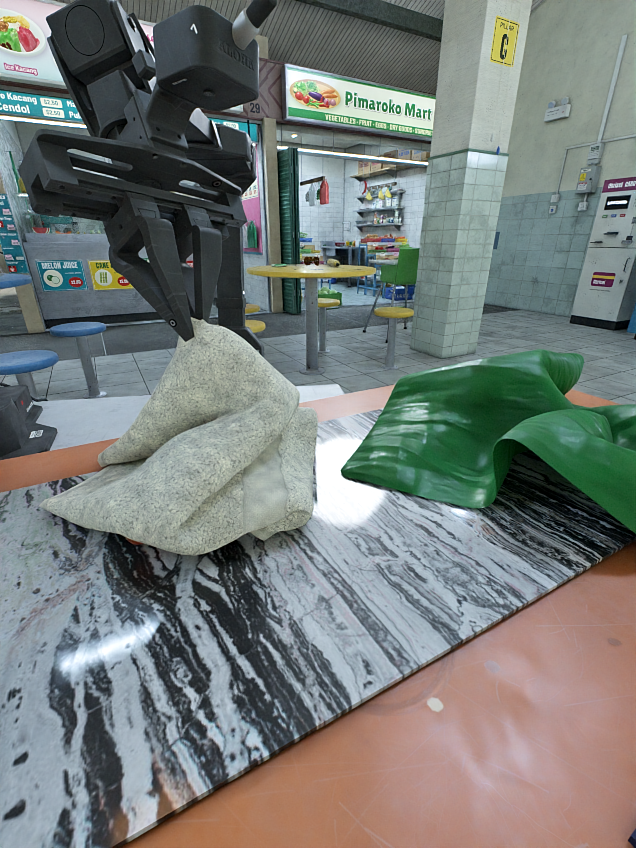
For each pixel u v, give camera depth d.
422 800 0.139
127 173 0.267
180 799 0.137
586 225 4.943
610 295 4.501
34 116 3.870
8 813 0.133
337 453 0.359
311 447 0.312
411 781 0.144
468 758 0.151
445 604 0.210
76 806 0.135
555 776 0.146
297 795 0.140
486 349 3.764
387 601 0.212
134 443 0.313
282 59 5.166
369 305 6.290
